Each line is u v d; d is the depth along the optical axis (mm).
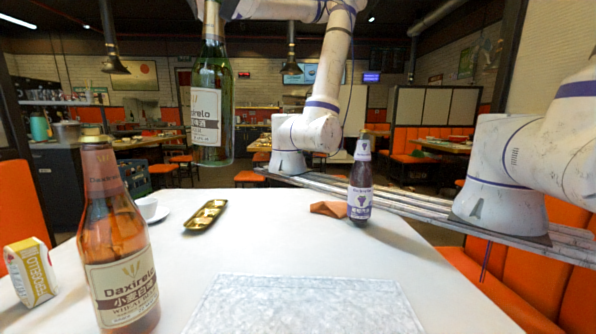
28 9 4143
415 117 3565
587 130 344
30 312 355
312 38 5017
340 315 348
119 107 5577
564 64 703
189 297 386
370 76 5611
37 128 2058
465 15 3881
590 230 602
